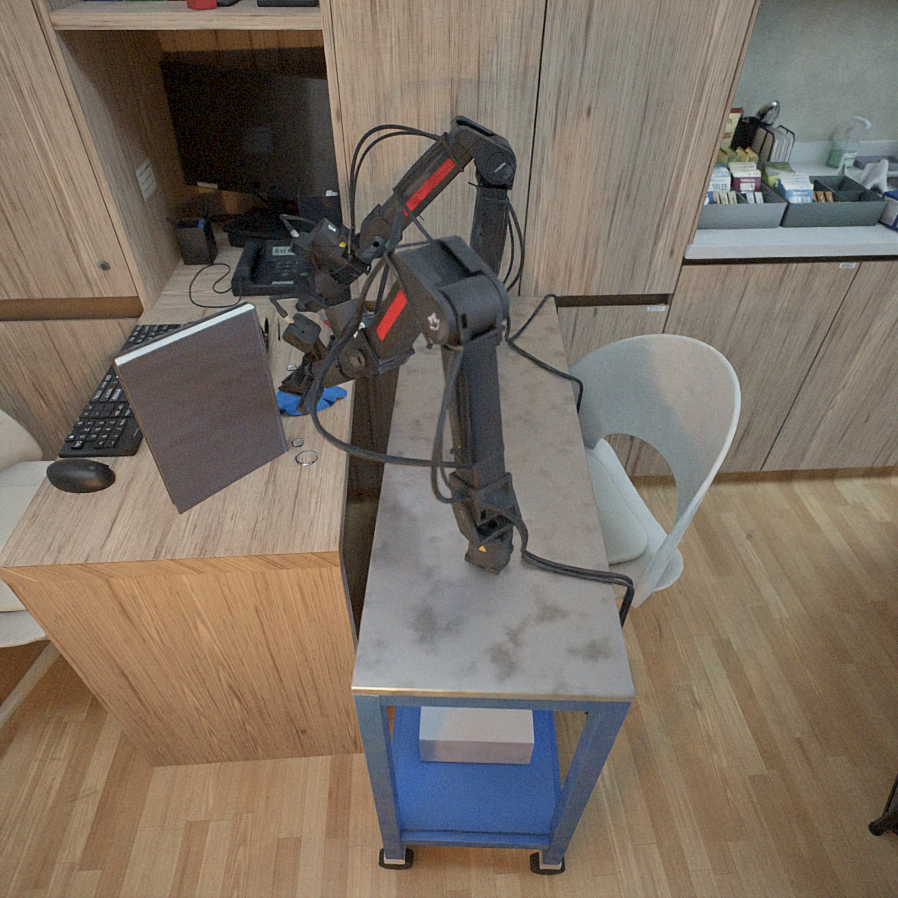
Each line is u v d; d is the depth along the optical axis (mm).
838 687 1563
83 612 995
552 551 891
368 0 1096
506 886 1243
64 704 1512
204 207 1595
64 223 1319
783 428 1868
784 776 1404
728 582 1800
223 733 1316
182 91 1565
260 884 1242
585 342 1612
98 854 1278
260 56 1623
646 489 2070
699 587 1786
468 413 699
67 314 1499
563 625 801
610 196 1360
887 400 1820
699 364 1265
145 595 976
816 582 1802
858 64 1733
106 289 1425
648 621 1700
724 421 1166
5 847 1285
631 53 1178
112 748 1436
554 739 1259
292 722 1303
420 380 1200
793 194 1513
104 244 1355
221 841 1297
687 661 1612
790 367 1713
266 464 1074
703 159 1320
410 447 1055
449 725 1163
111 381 1222
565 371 1227
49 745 1439
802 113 1809
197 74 1528
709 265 1488
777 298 1562
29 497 1418
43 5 1071
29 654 1610
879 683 1572
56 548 933
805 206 1488
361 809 1345
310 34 1598
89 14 1086
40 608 980
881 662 1616
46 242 1344
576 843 1301
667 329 1602
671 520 1976
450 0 1104
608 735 803
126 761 1414
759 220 1504
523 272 1467
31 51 1113
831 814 1346
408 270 667
